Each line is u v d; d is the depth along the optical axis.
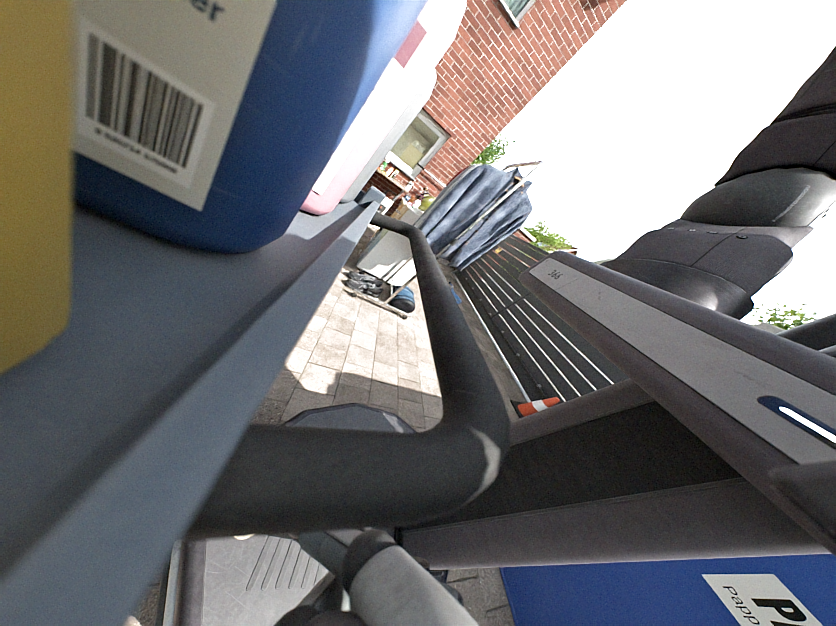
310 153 0.080
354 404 0.752
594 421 0.409
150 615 0.427
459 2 0.129
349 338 1.358
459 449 0.062
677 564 0.583
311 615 0.076
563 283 0.281
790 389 0.117
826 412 0.106
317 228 0.193
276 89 0.060
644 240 0.301
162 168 0.067
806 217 0.246
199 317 0.074
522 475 0.437
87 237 0.073
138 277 0.072
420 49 0.136
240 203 0.079
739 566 0.523
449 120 3.837
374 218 0.352
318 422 0.639
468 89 3.592
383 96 0.147
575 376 1.982
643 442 0.348
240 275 0.099
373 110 0.151
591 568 0.685
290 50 0.055
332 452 0.051
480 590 0.764
